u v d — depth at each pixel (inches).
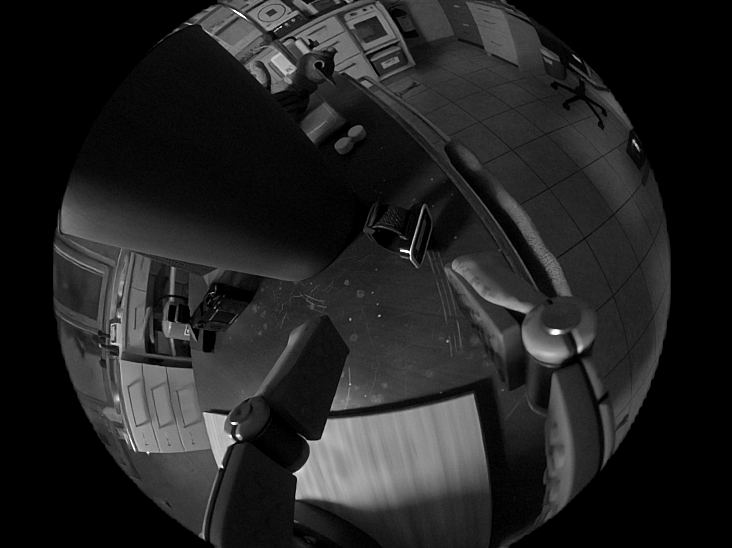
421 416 6.94
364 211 11.20
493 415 6.30
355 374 9.16
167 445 24.99
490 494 4.59
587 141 27.29
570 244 28.20
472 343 7.48
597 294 23.81
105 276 39.90
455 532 4.17
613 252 22.88
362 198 11.49
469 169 10.78
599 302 23.30
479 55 47.61
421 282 8.99
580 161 28.43
